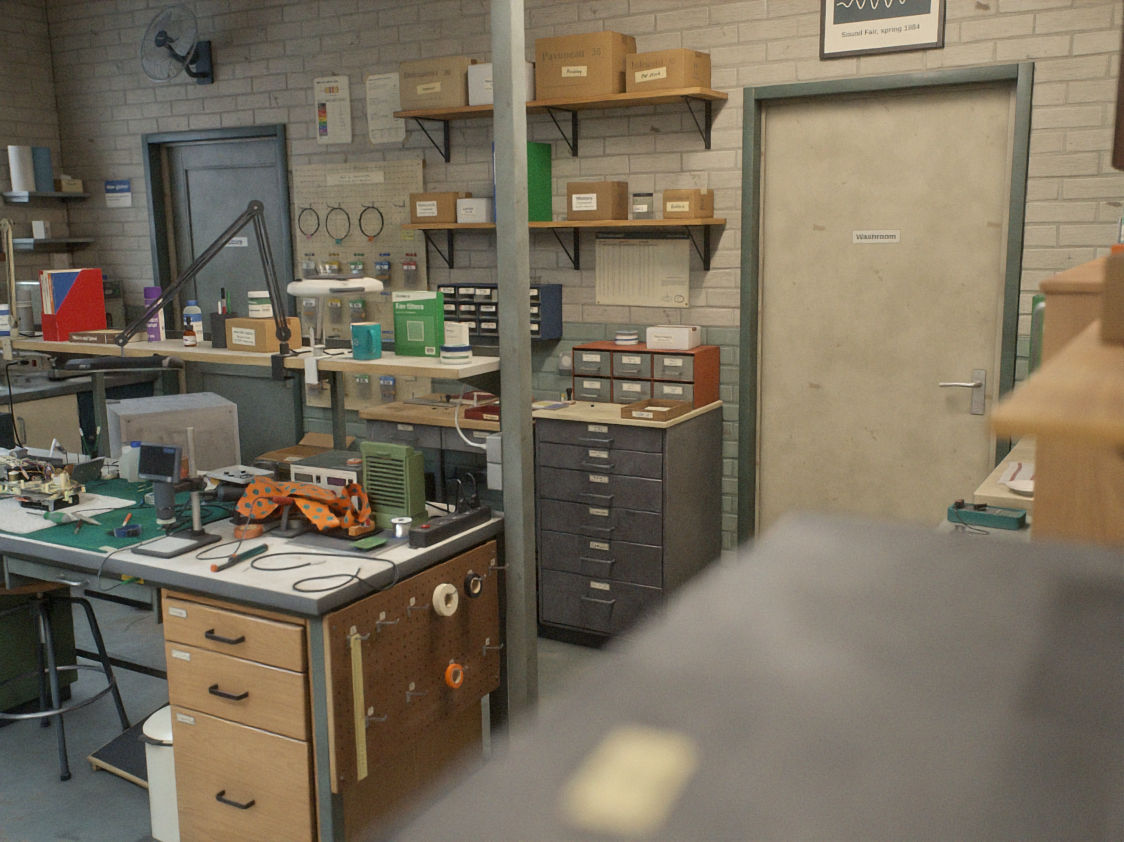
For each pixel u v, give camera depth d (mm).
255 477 2940
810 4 3976
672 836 330
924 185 3959
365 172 5070
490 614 2899
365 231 5126
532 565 2937
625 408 3985
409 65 4591
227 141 5594
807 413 4309
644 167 4398
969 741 387
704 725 401
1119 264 1232
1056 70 3620
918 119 3935
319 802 2454
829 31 3948
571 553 4207
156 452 2645
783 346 4315
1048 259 3719
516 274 2769
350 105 5081
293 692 2437
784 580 560
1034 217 3718
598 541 4137
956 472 4061
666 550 4002
